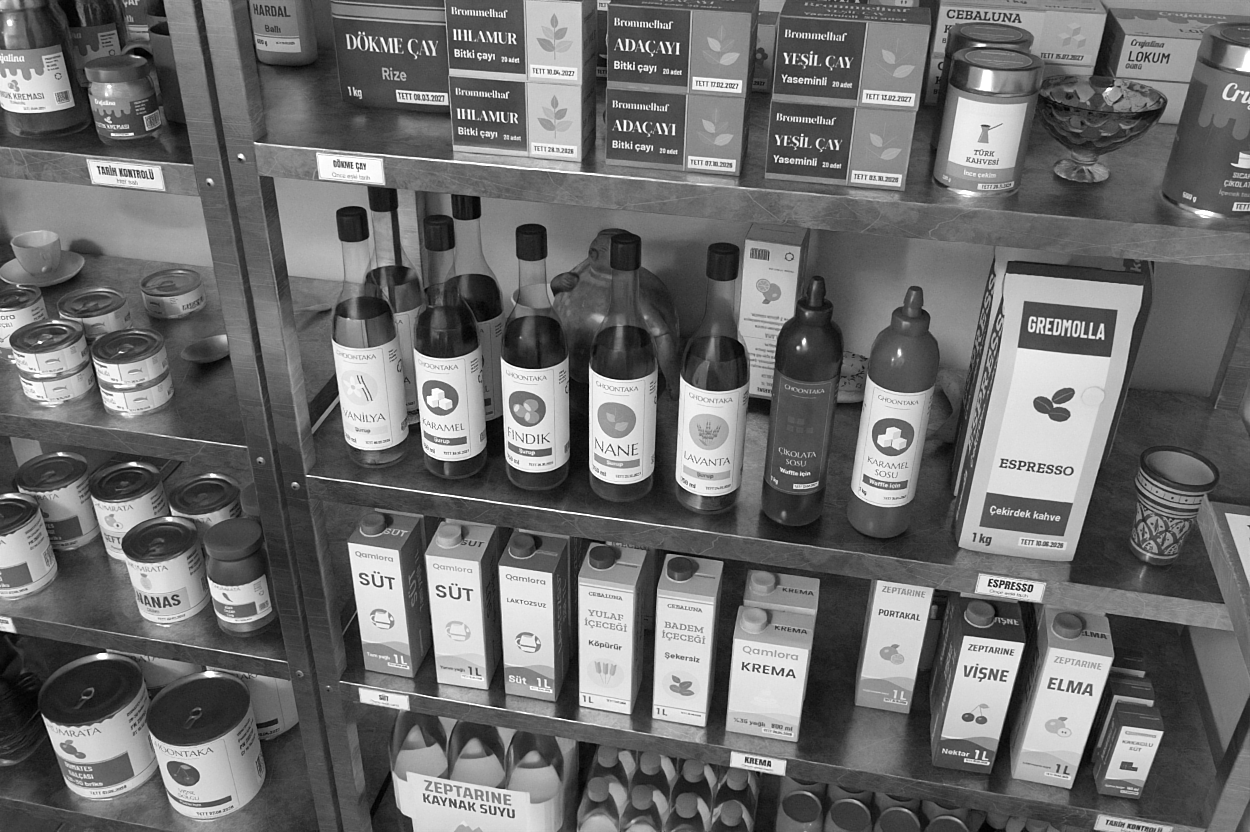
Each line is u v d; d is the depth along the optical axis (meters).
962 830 1.583
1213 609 1.238
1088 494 1.232
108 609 1.668
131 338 1.464
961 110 1.060
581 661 1.508
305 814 1.884
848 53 1.044
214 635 1.627
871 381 1.230
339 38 1.248
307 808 1.894
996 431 1.212
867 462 1.272
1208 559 1.294
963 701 1.410
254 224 1.233
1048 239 1.067
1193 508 1.224
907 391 1.209
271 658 1.591
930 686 1.578
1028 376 1.171
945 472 1.429
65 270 1.780
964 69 1.044
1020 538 1.273
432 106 1.266
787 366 1.228
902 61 1.038
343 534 1.822
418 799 1.725
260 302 1.284
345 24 1.237
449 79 1.133
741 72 1.072
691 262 1.660
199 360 1.539
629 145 1.130
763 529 1.327
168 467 1.962
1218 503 1.038
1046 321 1.158
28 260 1.729
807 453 1.275
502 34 1.099
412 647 1.566
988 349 1.245
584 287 1.417
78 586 1.709
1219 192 1.043
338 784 1.702
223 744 1.806
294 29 1.487
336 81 1.364
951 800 1.464
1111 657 1.330
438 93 1.256
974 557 1.291
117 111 1.229
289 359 1.322
